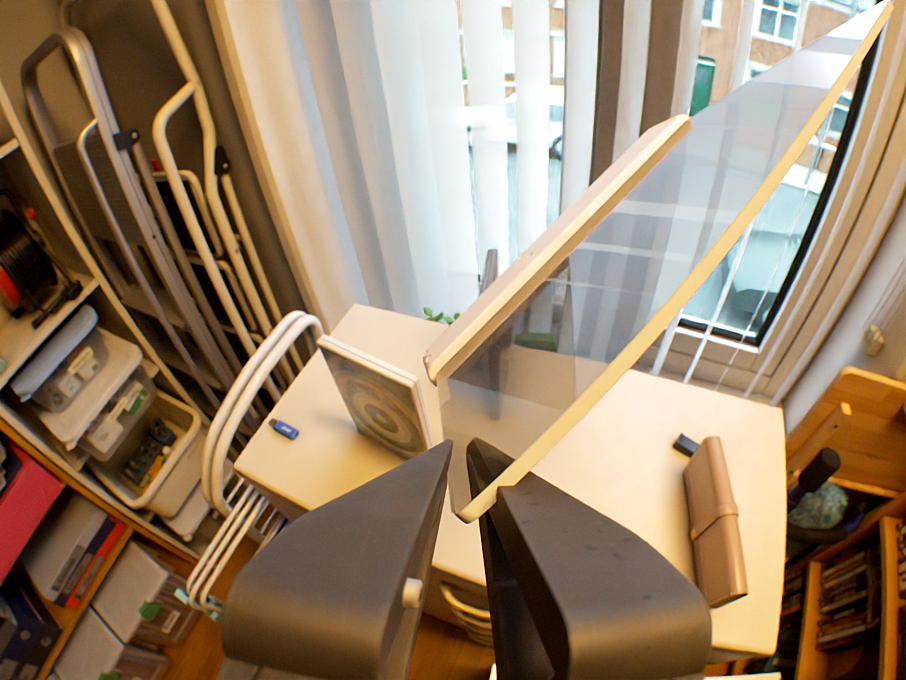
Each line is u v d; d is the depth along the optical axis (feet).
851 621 1.839
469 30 1.770
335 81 2.348
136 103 2.468
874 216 1.801
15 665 1.810
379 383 1.490
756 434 1.772
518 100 1.951
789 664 2.418
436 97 2.154
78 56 1.456
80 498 2.888
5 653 1.749
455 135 2.407
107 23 1.941
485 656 3.610
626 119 1.869
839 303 1.940
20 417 2.268
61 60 2.153
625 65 1.625
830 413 1.942
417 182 2.705
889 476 1.998
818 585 2.403
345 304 3.705
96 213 2.504
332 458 1.921
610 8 1.776
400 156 2.494
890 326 1.720
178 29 1.878
